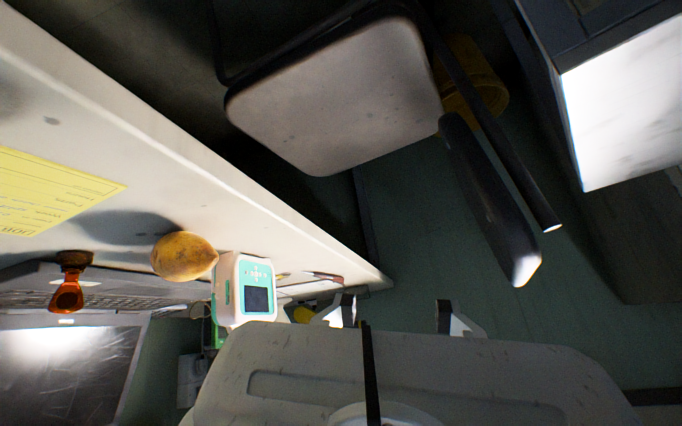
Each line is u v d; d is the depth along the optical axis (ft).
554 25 0.799
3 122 0.544
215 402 0.485
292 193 4.577
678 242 2.144
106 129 0.592
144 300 1.890
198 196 0.895
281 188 4.669
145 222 1.008
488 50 3.731
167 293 1.810
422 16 1.451
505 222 0.999
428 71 1.894
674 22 0.668
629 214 2.545
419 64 1.822
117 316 2.082
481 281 3.411
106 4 2.674
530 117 3.803
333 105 2.049
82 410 1.916
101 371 2.004
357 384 0.508
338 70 1.782
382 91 1.990
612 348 2.889
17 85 0.480
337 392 0.497
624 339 2.883
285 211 1.213
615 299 2.993
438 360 0.530
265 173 4.857
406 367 0.522
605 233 2.943
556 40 0.788
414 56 1.762
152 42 3.043
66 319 1.818
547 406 0.449
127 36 2.954
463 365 0.517
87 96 0.532
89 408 1.951
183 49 3.159
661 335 2.816
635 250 2.591
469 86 1.250
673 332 2.798
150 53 3.148
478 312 3.326
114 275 1.373
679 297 2.272
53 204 0.810
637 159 1.329
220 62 2.034
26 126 0.559
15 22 0.457
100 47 3.018
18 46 0.452
